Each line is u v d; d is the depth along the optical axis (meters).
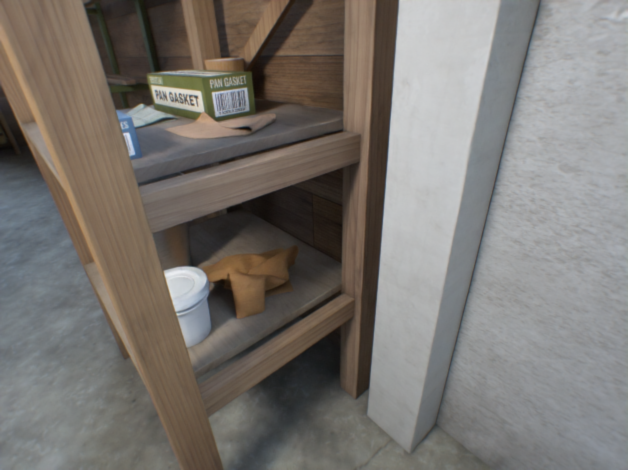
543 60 0.509
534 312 0.652
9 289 1.655
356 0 0.580
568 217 0.555
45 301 1.561
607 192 0.506
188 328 0.708
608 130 0.482
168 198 0.468
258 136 0.598
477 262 0.707
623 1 0.431
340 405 1.053
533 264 0.623
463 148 0.518
